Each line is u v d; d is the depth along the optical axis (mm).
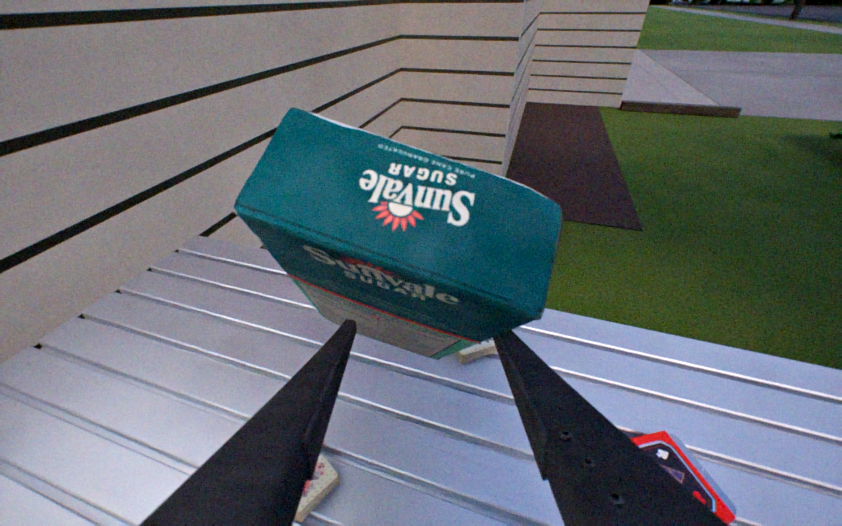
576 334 459
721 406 377
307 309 510
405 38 1891
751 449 342
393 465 333
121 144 688
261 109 1024
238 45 911
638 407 377
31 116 558
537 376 122
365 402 387
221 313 495
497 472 328
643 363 422
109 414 377
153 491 318
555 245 107
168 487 320
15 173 552
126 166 703
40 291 606
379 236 102
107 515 314
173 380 410
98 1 616
